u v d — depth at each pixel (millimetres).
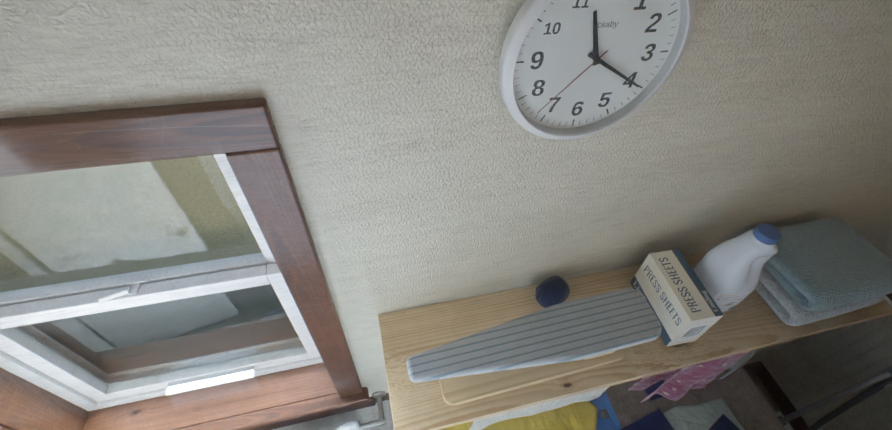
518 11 466
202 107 466
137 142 473
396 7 450
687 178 829
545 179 725
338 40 461
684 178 826
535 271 961
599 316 827
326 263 750
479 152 639
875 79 741
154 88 451
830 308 906
